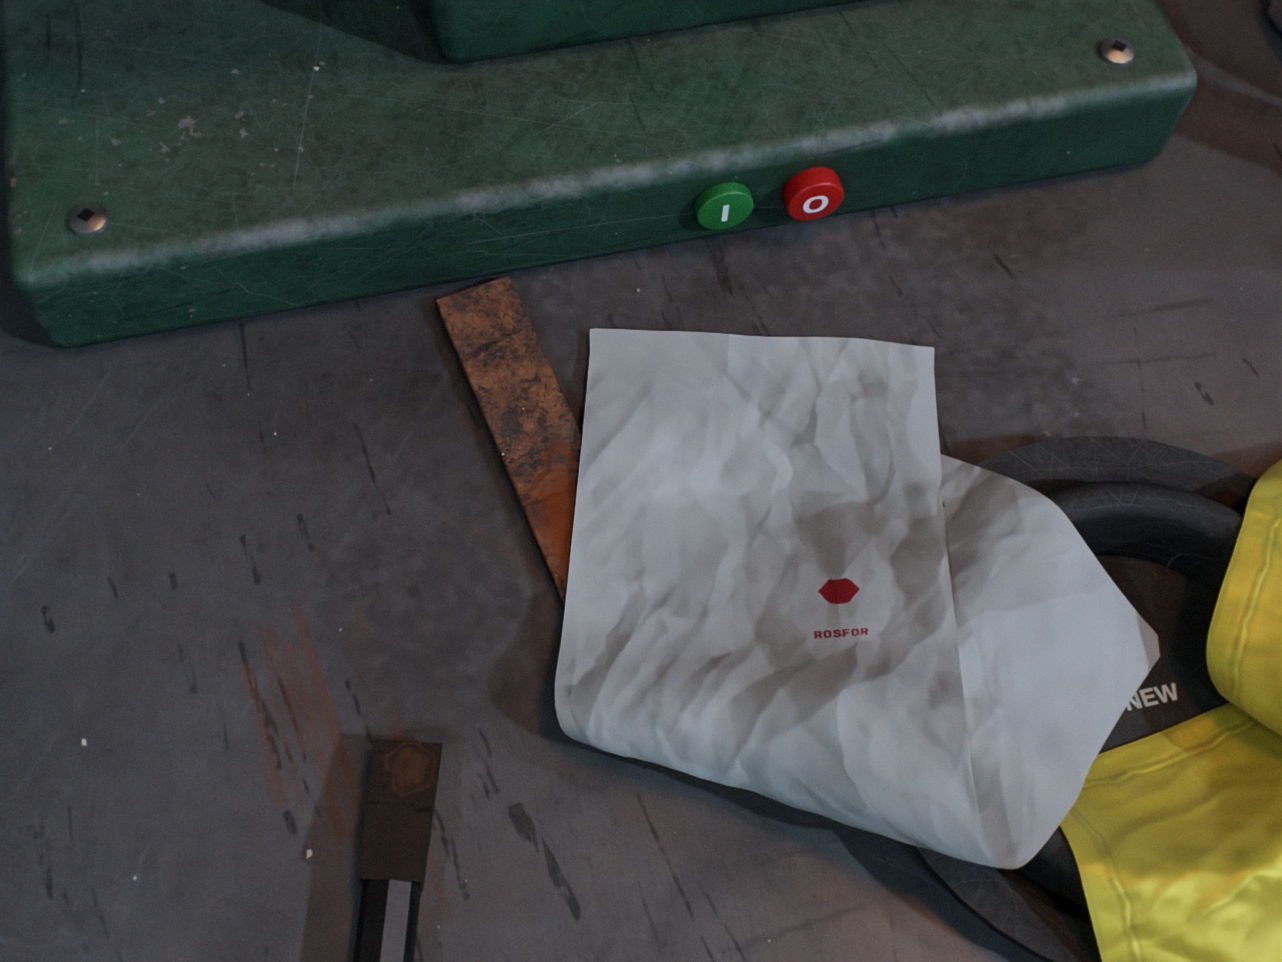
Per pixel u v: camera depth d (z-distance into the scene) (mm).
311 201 500
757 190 532
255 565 492
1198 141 585
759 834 455
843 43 539
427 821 441
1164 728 469
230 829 452
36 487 504
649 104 523
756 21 543
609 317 541
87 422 516
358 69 528
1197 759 460
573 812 457
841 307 545
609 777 462
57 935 436
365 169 507
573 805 458
